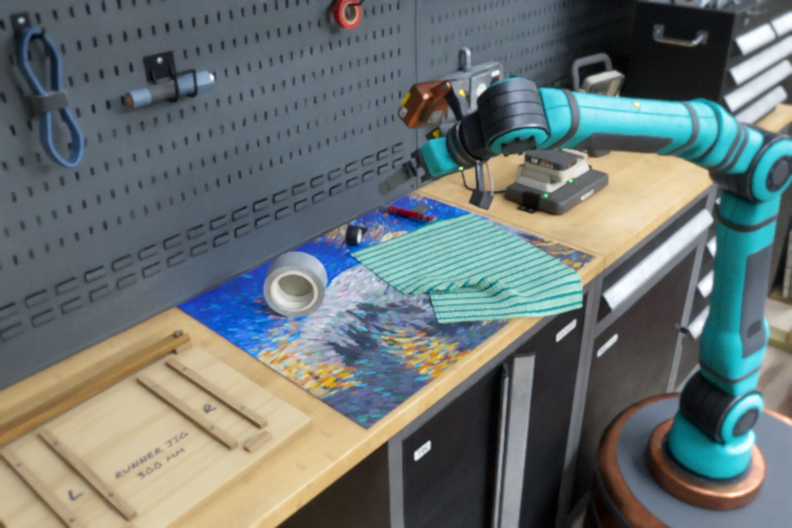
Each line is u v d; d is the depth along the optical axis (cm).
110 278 126.4
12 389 118.2
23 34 99.7
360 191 168.4
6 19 100.1
